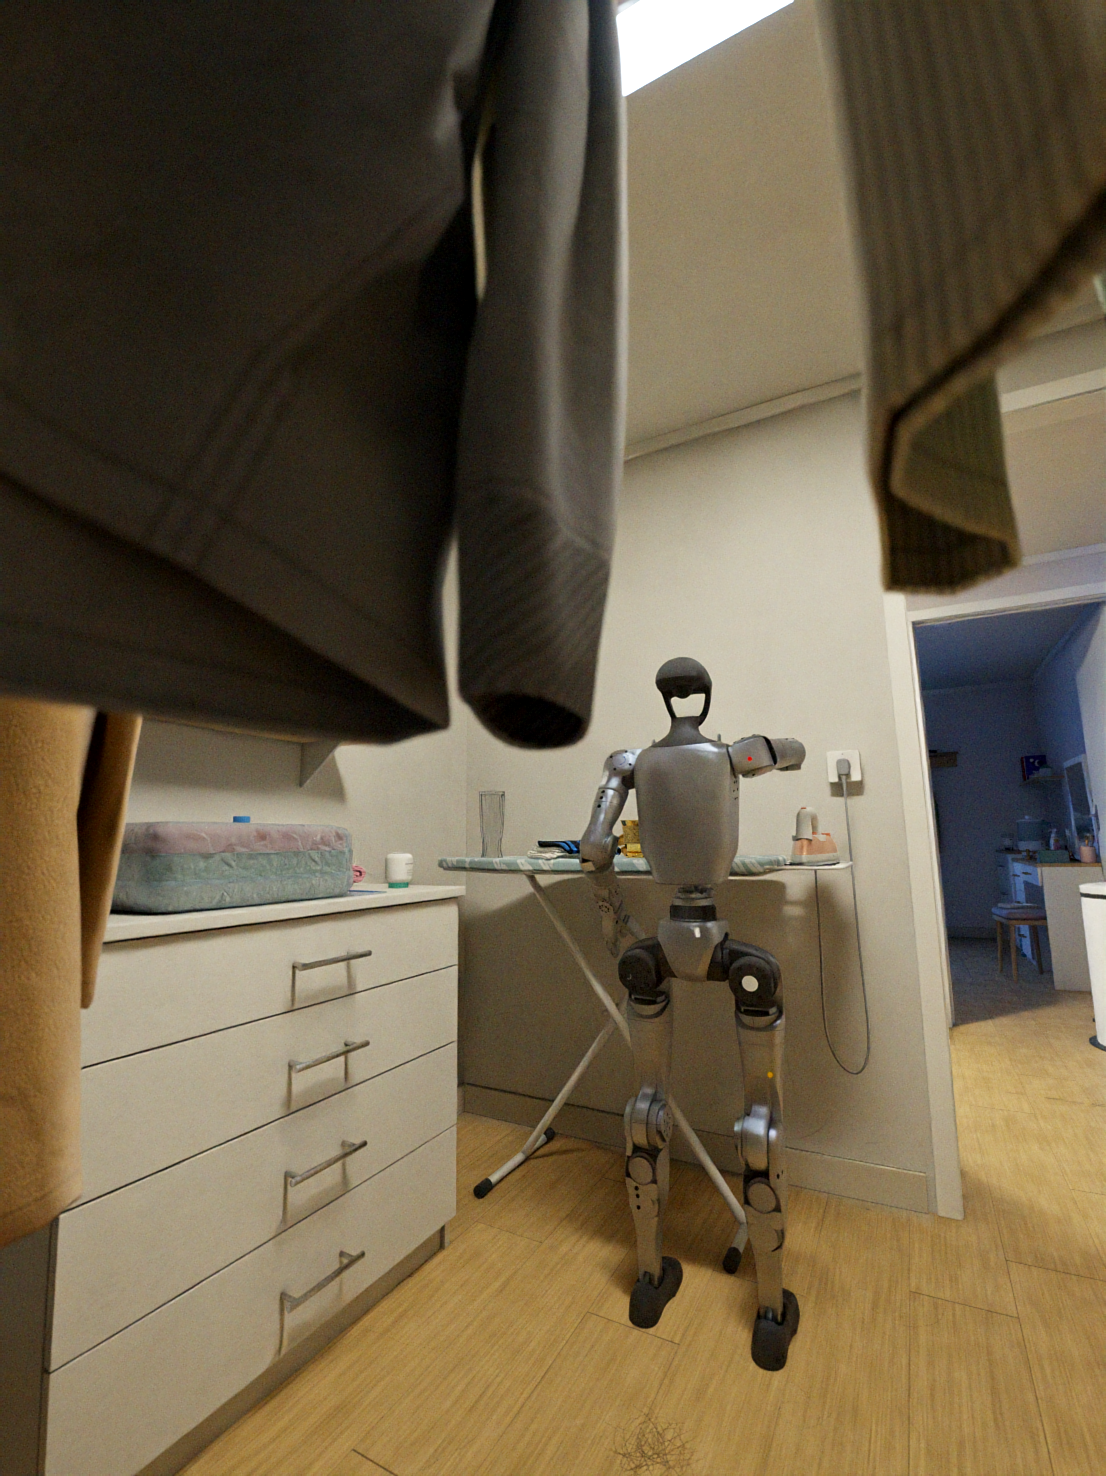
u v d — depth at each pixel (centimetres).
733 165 127.7
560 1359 110.9
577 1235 147.5
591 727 216.0
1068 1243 138.3
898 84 12.6
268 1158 104.7
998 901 556.6
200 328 16.1
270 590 16.6
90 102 14.9
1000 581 318.0
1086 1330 112.9
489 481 19.6
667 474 215.2
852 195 14.9
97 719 44.3
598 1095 197.3
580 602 22.4
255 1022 105.2
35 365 13.8
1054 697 489.2
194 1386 90.1
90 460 14.4
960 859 574.7
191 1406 89.3
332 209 16.9
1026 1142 186.0
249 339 16.5
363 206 17.3
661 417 207.4
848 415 188.8
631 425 211.3
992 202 10.2
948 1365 106.8
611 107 30.4
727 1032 181.7
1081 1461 88.0
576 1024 204.0
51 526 14.2
